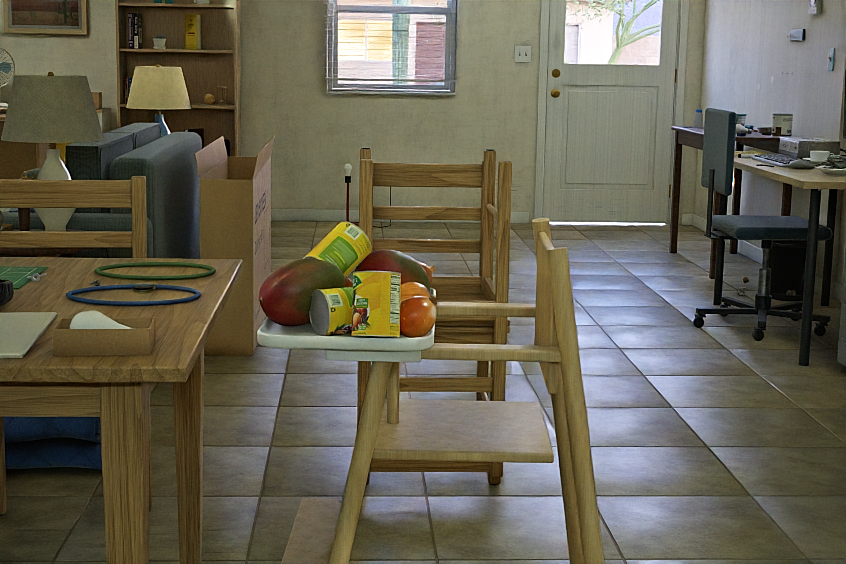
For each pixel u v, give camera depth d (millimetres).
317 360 5077
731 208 8433
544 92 9134
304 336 2008
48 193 3218
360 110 9104
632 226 9240
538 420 2294
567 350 2031
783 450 4022
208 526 3294
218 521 3330
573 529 2516
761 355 5302
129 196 3243
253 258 5078
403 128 9141
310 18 8977
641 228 9142
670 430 4214
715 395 4661
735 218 5832
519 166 9231
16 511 3375
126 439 1922
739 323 5933
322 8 8969
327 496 3537
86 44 8928
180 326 2095
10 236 3224
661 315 6083
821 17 6733
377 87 9118
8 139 4185
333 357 2036
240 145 9014
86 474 3676
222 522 3323
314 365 4996
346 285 2250
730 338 5612
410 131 9148
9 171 7298
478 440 2169
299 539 2281
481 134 9178
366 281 2000
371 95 9090
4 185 3201
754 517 3430
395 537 3243
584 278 7053
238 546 3165
